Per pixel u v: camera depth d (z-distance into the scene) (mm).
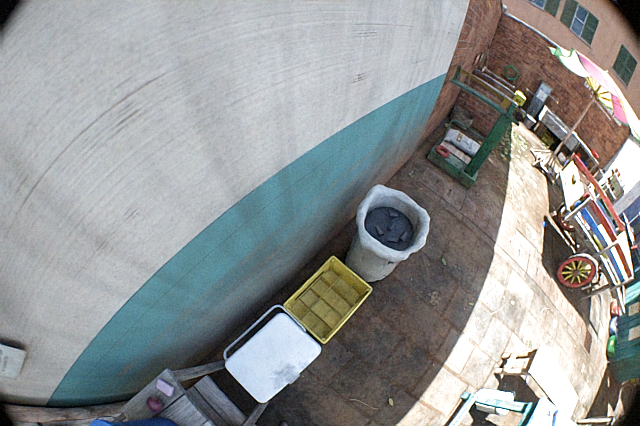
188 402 433
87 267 225
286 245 914
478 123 2356
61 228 157
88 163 167
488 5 935
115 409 348
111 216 240
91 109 134
